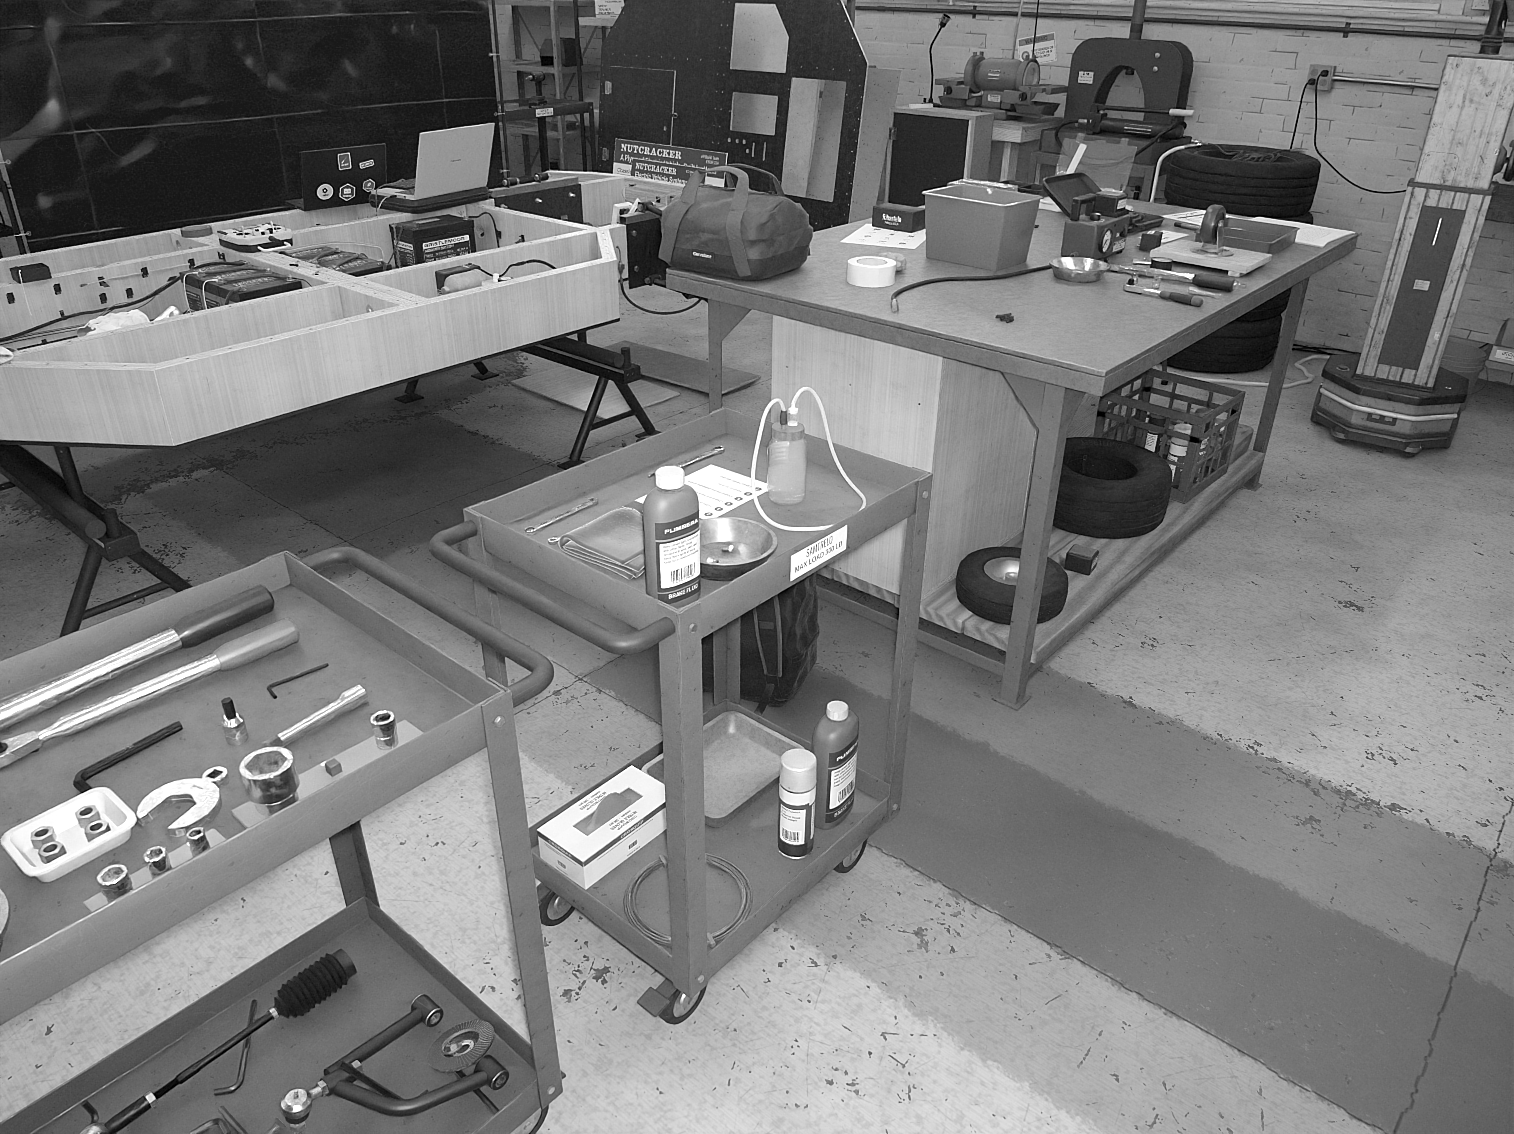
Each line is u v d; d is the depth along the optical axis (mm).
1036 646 2561
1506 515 3541
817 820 2001
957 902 2037
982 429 2689
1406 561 3248
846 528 1580
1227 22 4915
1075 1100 1672
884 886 2072
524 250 3484
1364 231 4884
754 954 1925
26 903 969
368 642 1361
